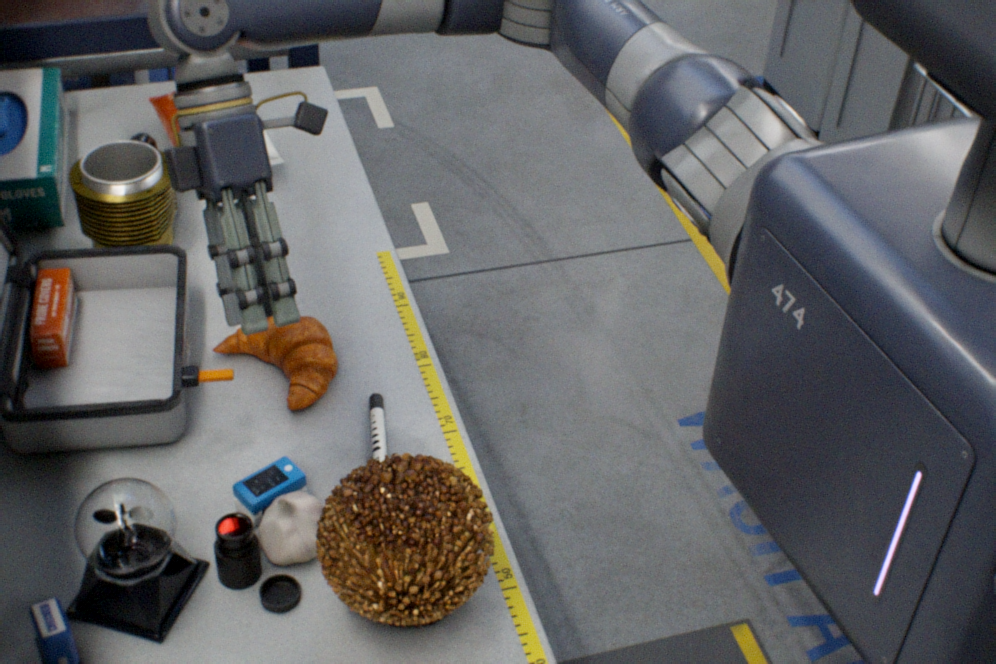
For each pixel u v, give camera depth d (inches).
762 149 36.55
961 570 29.00
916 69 90.79
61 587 45.10
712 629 88.80
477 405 103.94
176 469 49.46
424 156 129.82
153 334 54.21
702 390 106.78
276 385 53.17
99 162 58.24
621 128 135.77
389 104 136.67
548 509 96.23
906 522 30.25
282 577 45.55
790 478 34.62
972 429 27.46
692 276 117.95
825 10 128.62
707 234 37.86
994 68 24.26
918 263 29.82
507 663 43.86
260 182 43.14
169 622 44.05
